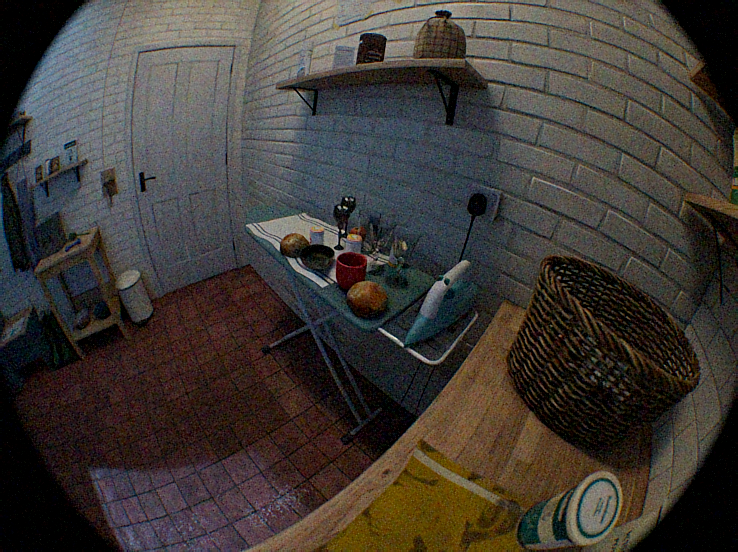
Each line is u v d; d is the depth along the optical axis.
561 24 0.263
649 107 0.202
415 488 0.229
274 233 0.901
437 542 0.149
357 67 0.563
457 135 0.617
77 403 0.468
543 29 0.308
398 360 1.102
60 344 0.642
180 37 0.789
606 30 0.174
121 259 1.201
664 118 0.177
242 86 1.412
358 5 0.610
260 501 0.619
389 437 1.040
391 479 0.242
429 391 1.018
